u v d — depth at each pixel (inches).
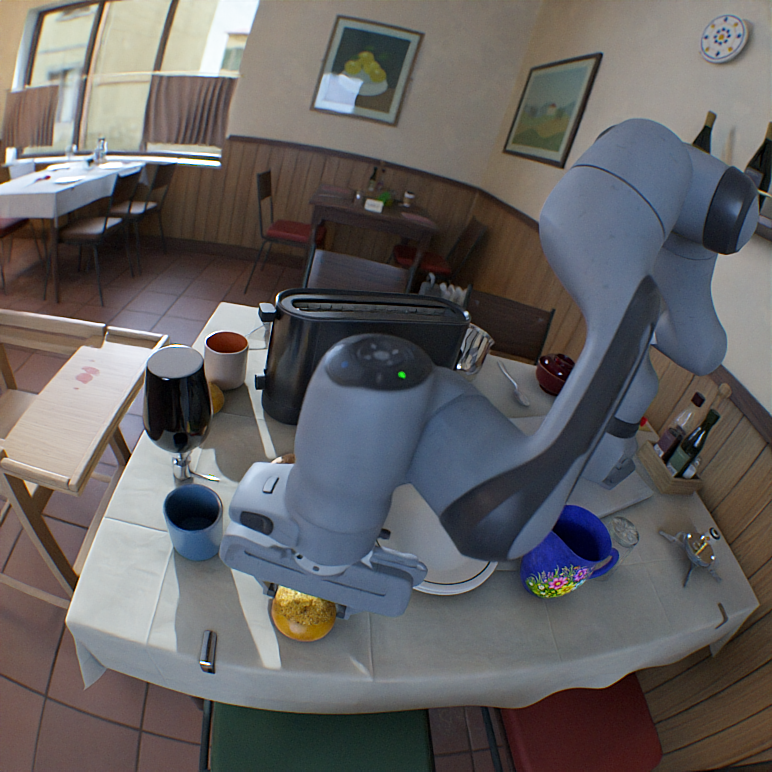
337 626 16.86
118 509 17.69
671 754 24.98
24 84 72.54
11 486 19.02
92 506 45.21
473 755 33.86
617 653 18.36
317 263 50.61
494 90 98.36
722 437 33.23
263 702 16.20
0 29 49.19
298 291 25.06
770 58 20.62
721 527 31.00
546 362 39.23
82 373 25.07
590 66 58.23
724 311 34.28
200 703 28.14
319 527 11.91
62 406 22.05
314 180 112.81
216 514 18.32
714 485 33.13
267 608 16.57
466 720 37.62
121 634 12.93
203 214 114.40
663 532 27.17
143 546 16.72
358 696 16.32
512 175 94.23
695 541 23.80
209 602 15.82
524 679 17.69
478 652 17.30
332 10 79.99
